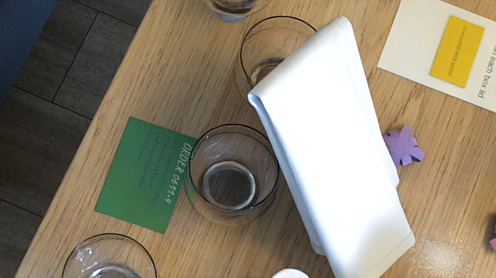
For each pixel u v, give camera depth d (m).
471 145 1.155
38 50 1.943
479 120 1.165
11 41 1.687
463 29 1.192
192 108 1.142
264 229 1.110
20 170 1.877
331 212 1.003
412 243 1.077
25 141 1.892
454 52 1.183
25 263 1.081
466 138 1.157
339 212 1.009
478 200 1.138
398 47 1.180
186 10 1.174
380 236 1.053
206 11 1.176
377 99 1.162
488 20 1.198
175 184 1.115
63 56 1.944
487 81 1.177
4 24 1.614
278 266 1.100
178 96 1.145
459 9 1.200
